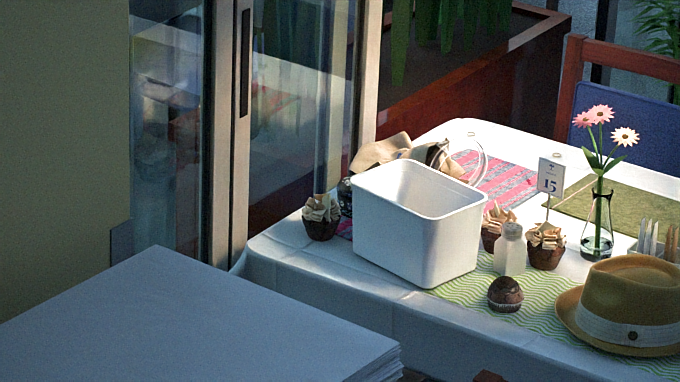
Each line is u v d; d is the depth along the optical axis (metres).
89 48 2.601
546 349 3.499
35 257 2.627
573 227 3.941
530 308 3.631
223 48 3.749
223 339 2.450
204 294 2.551
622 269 3.573
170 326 2.473
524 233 3.907
